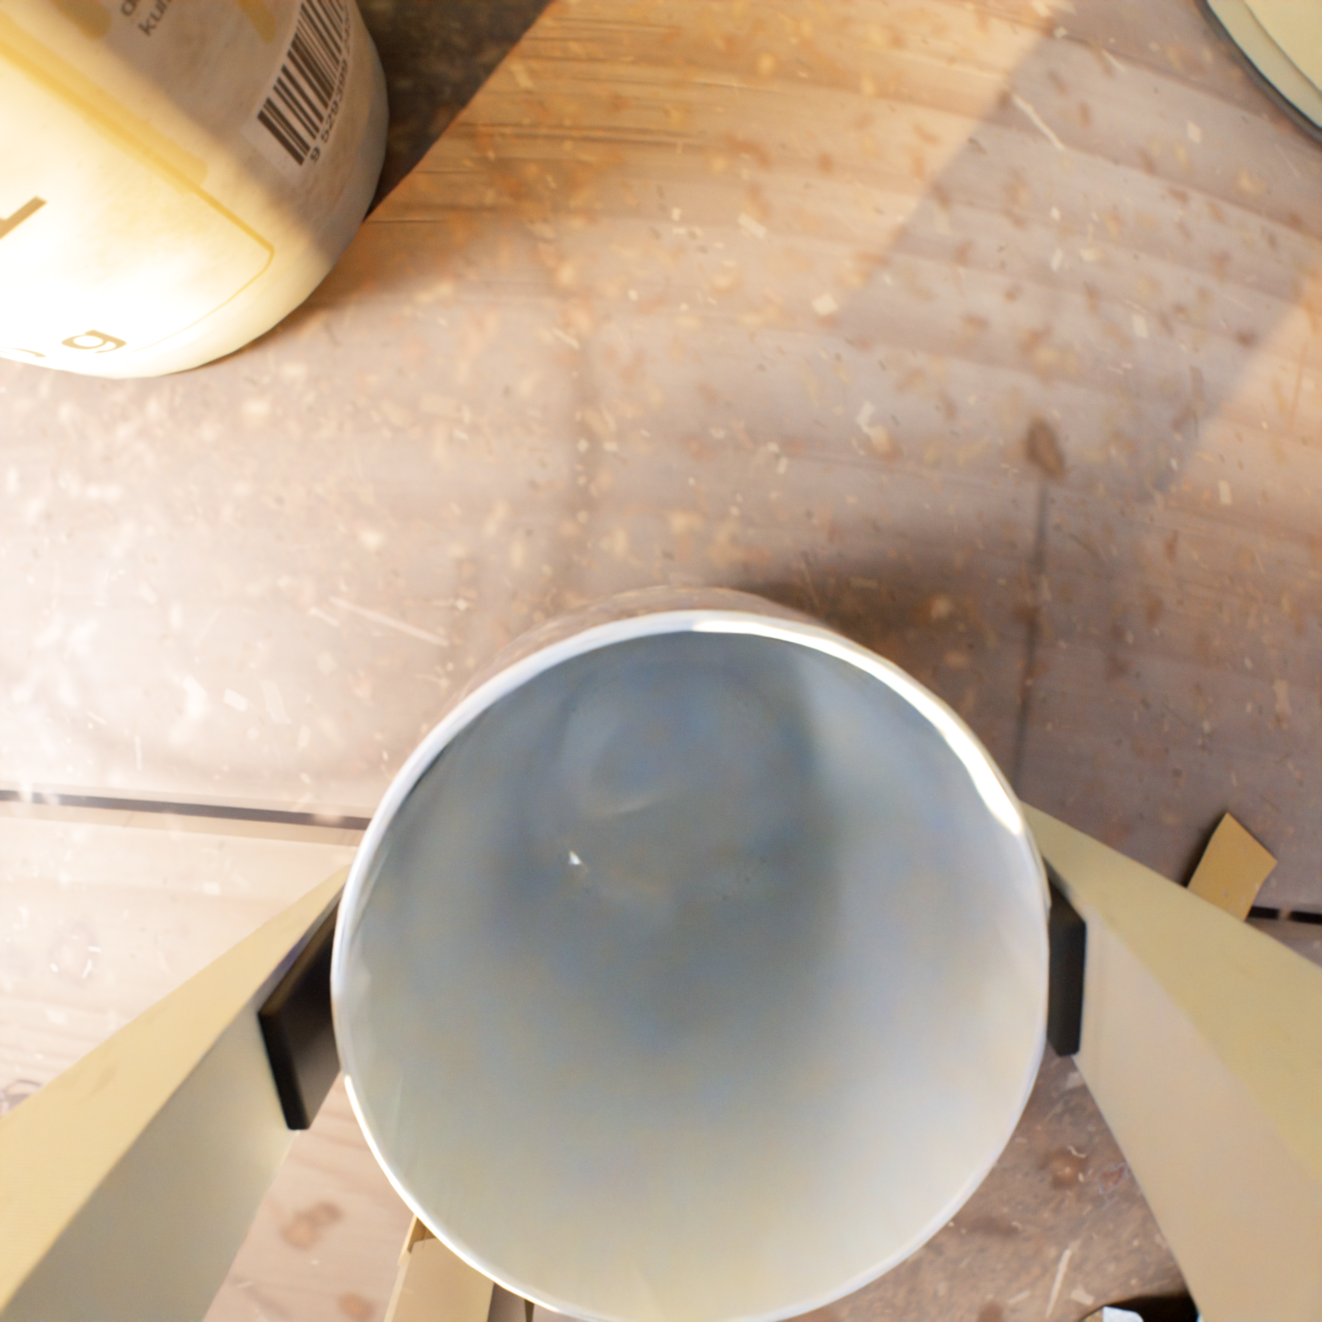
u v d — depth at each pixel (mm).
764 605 78
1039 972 75
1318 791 142
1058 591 141
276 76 89
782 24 123
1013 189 125
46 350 115
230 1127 76
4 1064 185
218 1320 194
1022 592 142
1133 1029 61
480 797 134
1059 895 74
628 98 130
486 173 136
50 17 56
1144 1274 169
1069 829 84
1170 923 63
